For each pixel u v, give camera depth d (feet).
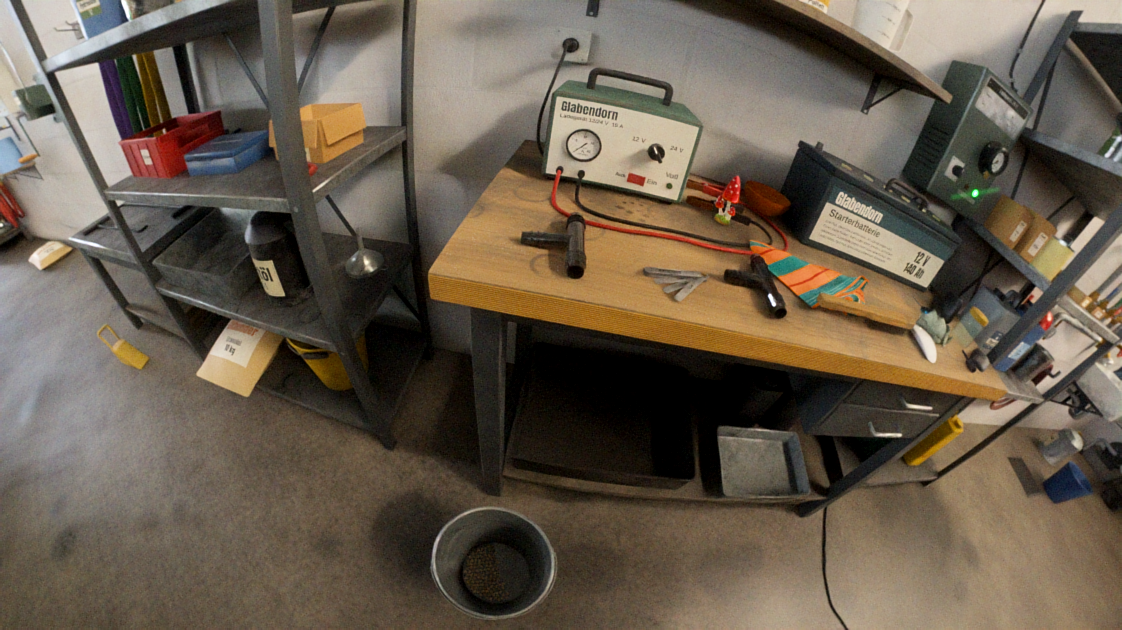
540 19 2.157
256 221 2.178
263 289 2.749
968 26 1.310
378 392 3.708
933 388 1.581
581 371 4.116
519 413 3.268
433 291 1.508
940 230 1.900
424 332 4.440
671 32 2.117
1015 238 1.922
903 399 1.796
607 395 3.950
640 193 2.197
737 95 2.361
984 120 1.496
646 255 1.767
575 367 4.087
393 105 2.684
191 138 2.254
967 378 1.529
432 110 2.720
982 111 1.460
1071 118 1.303
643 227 1.962
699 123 1.844
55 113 2.099
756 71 2.190
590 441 3.515
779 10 1.544
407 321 4.535
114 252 2.289
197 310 3.547
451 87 2.575
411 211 3.183
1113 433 3.935
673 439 3.642
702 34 2.082
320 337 2.511
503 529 2.912
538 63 2.410
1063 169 1.393
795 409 3.529
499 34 2.254
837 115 2.244
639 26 2.122
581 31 2.107
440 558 2.375
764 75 2.196
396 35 2.237
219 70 2.237
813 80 2.110
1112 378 3.051
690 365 4.481
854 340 1.575
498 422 2.412
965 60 1.496
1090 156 0.961
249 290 2.704
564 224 1.861
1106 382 2.754
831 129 2.342
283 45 1.068
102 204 3.491
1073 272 1.170
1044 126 1.485
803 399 2.355
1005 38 1.220
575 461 3.335
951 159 1.811
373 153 2.276
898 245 2.097
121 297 3.227
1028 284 2.601
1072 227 1.902
